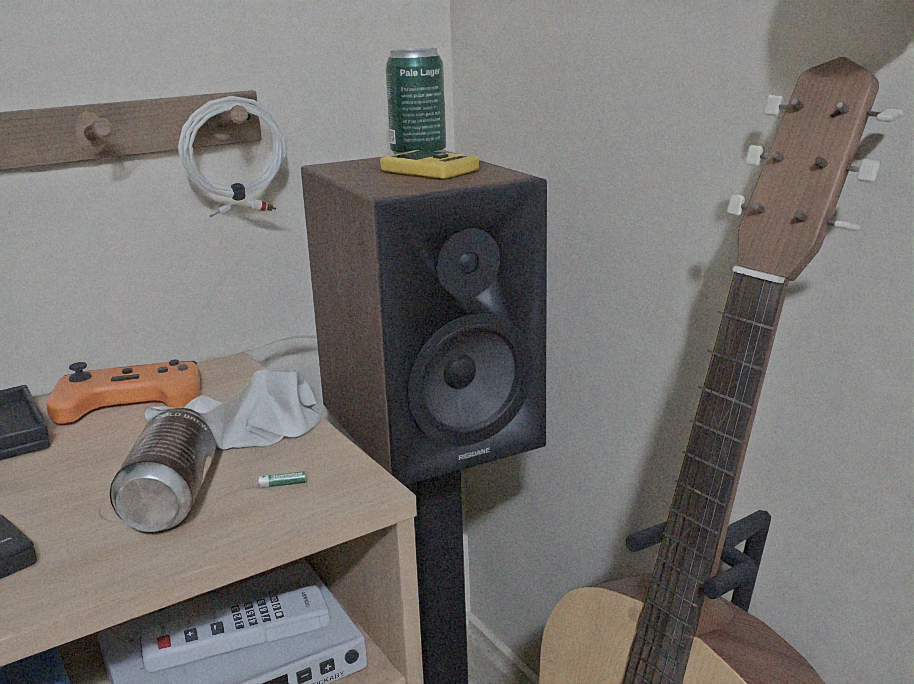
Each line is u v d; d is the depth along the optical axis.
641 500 1.097
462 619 1.183
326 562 0.985
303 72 1.130
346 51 1.152
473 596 1.545
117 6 0.995
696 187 0.910
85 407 0.959
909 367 0.754
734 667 0.758
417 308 0.900
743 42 0.823
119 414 0.968
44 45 0.968
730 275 0.898
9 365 1.043
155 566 0.701
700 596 0.772
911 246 0.729
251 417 0.882
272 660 0.826
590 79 1.008
